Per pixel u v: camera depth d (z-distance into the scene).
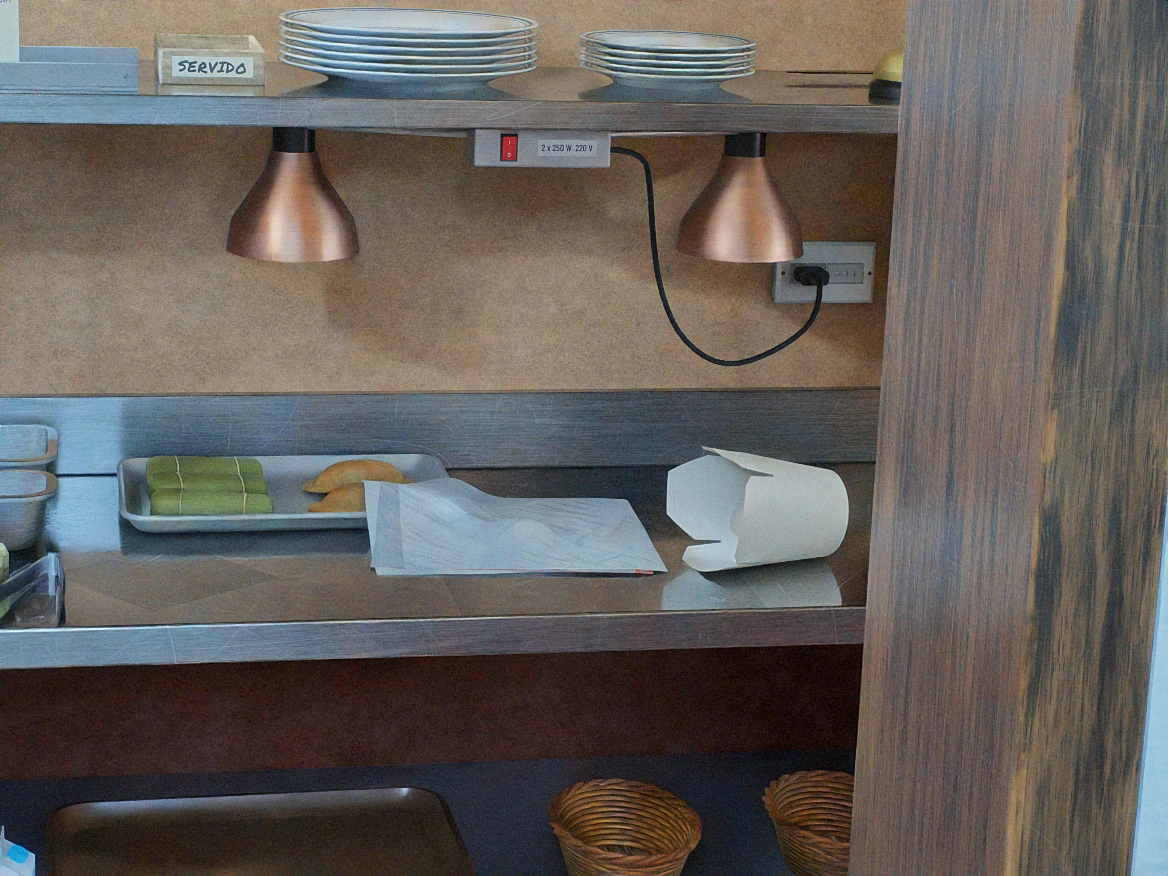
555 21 2.831
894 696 0.854
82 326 2.811
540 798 2.912
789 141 2.919
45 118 2.434
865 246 2.942
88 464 2.832
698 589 2.509
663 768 3.016
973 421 0.776
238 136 2.793
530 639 2.418
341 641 2.381
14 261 2.779
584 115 2.537
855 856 0.899
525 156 2.556
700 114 2.560
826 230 2.954
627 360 2.946
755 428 2.978
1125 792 0.753
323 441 2.879
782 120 2.578
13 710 2.904
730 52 2.714
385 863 2.713
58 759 2.929
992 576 0.762
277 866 2.695
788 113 2.578
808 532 2.569
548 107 2.528
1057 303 0.711
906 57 0.834
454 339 2.899
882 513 0.864
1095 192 0.704
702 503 2.634
